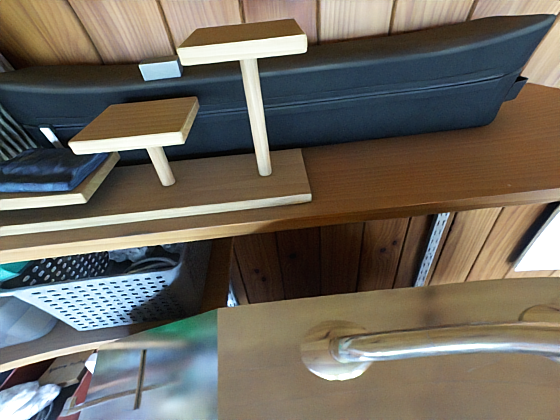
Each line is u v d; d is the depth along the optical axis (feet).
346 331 0.671
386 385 0.645
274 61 1.289
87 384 2.742
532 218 2.502
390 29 1.534
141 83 1.184
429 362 0.660
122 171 1.276
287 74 1.169
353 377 0.654
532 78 1.766
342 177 1.171
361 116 1.301
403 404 0.631
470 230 2.546
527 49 1.204
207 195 1.084
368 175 1.166
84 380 2.688
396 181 1.118
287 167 1.192
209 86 1.175
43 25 1.460
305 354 0.665
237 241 2.431
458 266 2.862
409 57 1.167
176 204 1.056
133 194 1.129
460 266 2.864
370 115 1.302
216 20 1.446
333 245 2.549
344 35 1.526
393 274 2.876
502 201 1.027
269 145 1.357
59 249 1.019
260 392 0.650
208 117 1.250
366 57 1.205
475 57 1.188
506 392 0.640
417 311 0.703
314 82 1.194
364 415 0.626
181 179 1.186
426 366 0.657
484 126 1.393
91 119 1.223
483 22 1.379
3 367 1.554
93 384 1.305
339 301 0.719
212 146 1.340
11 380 2.771
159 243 1.037
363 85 1.216
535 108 1.467
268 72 1.170
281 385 0.653
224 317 0.716
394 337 0.529
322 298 0.724
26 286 1.292
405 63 1.175
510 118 1.425
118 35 1.467
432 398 0.634
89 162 1.088
